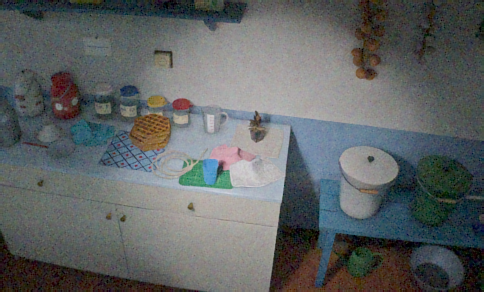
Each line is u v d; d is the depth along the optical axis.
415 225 2.274
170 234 2.194
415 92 2.187
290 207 2.744
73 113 2.356
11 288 2.421
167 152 2.164
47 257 2.482
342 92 2.249
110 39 2.256
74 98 2.323
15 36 2.315
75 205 2.179
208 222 2.105
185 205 2.062
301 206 2.727
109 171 2.050
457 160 2.378
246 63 2.233
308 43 2.126
